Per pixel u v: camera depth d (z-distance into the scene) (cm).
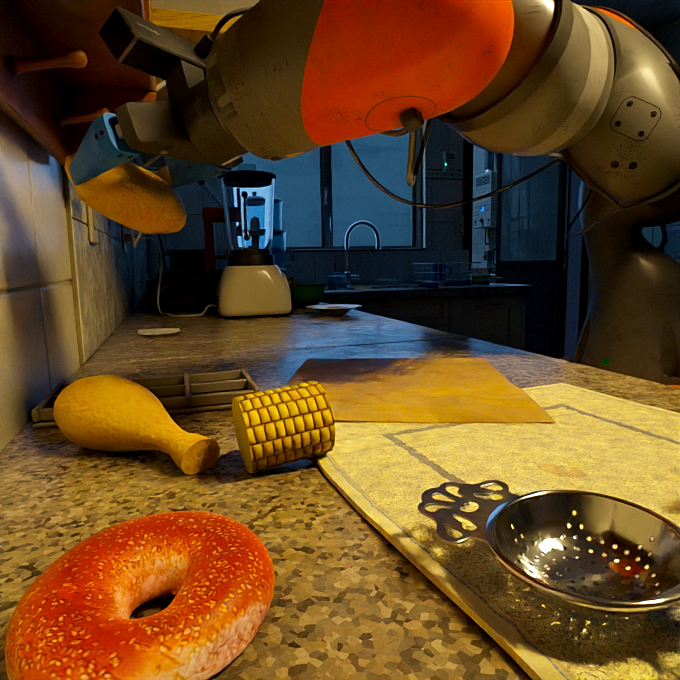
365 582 21.5
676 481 29.5
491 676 16.4
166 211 45.8
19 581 21.9
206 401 47.1
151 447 34.9
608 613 16.8
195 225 271.9
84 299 74.7
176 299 150.8
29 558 23.6
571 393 49.2
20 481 32.3
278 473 32.9
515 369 62.7
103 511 28.2
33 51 48.2
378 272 306.4
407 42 29.8
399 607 19.9
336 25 30.6
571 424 40.3
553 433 38.3
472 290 257.5
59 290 62.4
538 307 391.9
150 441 34.6
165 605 20.2
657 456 33.4
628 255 92.3
